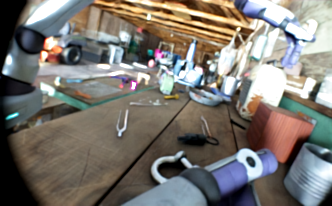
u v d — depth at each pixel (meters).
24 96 0.423
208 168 0.086
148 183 0.182
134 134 0.276
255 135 0.356
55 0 0.391
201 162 0.254
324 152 0.253
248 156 0.098
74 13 0.441
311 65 0.668
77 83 2.142
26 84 0.438
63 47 4.086
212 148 0.308
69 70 3.796
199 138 0.301
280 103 0.618
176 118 0.404
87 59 5.833
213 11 6.537
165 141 0.284
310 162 0.211
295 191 0.219
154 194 0.063
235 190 0.084
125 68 6.473
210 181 0.076
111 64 6.443
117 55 7.052
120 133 0.250
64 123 0.240
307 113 0.421
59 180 0.144
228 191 0.080
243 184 0.087
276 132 0.317
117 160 0.203
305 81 0.524
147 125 0.322
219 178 0.080
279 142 0.319
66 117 0.257
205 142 0.324
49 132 0.206
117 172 0.183
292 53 0.344
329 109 0.322
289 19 0.312
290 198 0.217
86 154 0.194
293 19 0.312
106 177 0.171
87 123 0.262
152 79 5.848
